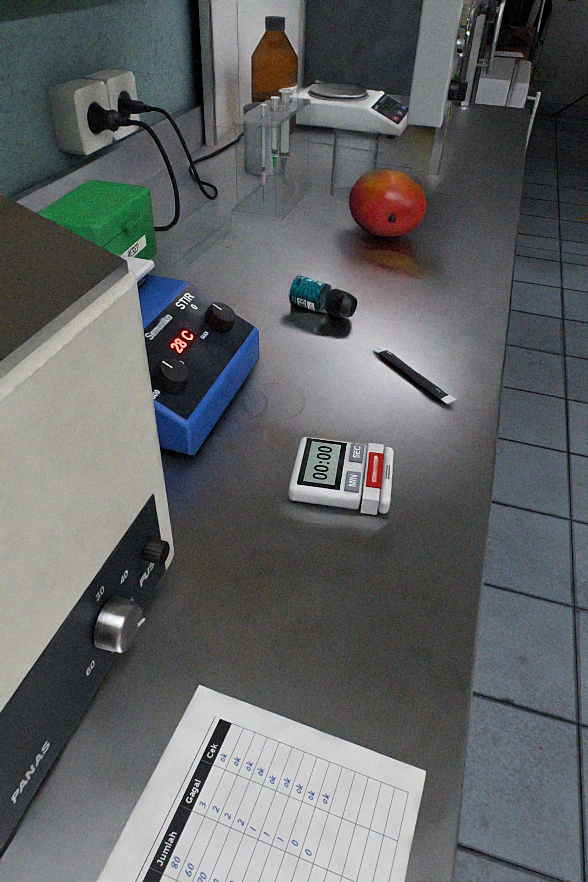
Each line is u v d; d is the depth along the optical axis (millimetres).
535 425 2044
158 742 342
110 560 325
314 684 371
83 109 811
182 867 297
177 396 501
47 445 251
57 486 265
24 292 254
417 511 482
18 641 262
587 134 4944
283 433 549
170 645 387
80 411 269
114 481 313
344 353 653
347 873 298
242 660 381
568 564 1603
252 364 608
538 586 1547
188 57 1120
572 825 1137
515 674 1363
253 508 479
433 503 489
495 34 1736
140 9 950
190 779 327
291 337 674
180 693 364
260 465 516
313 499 476
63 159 856
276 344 662
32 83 770
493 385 617
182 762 334
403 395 599
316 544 453
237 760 336
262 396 590
